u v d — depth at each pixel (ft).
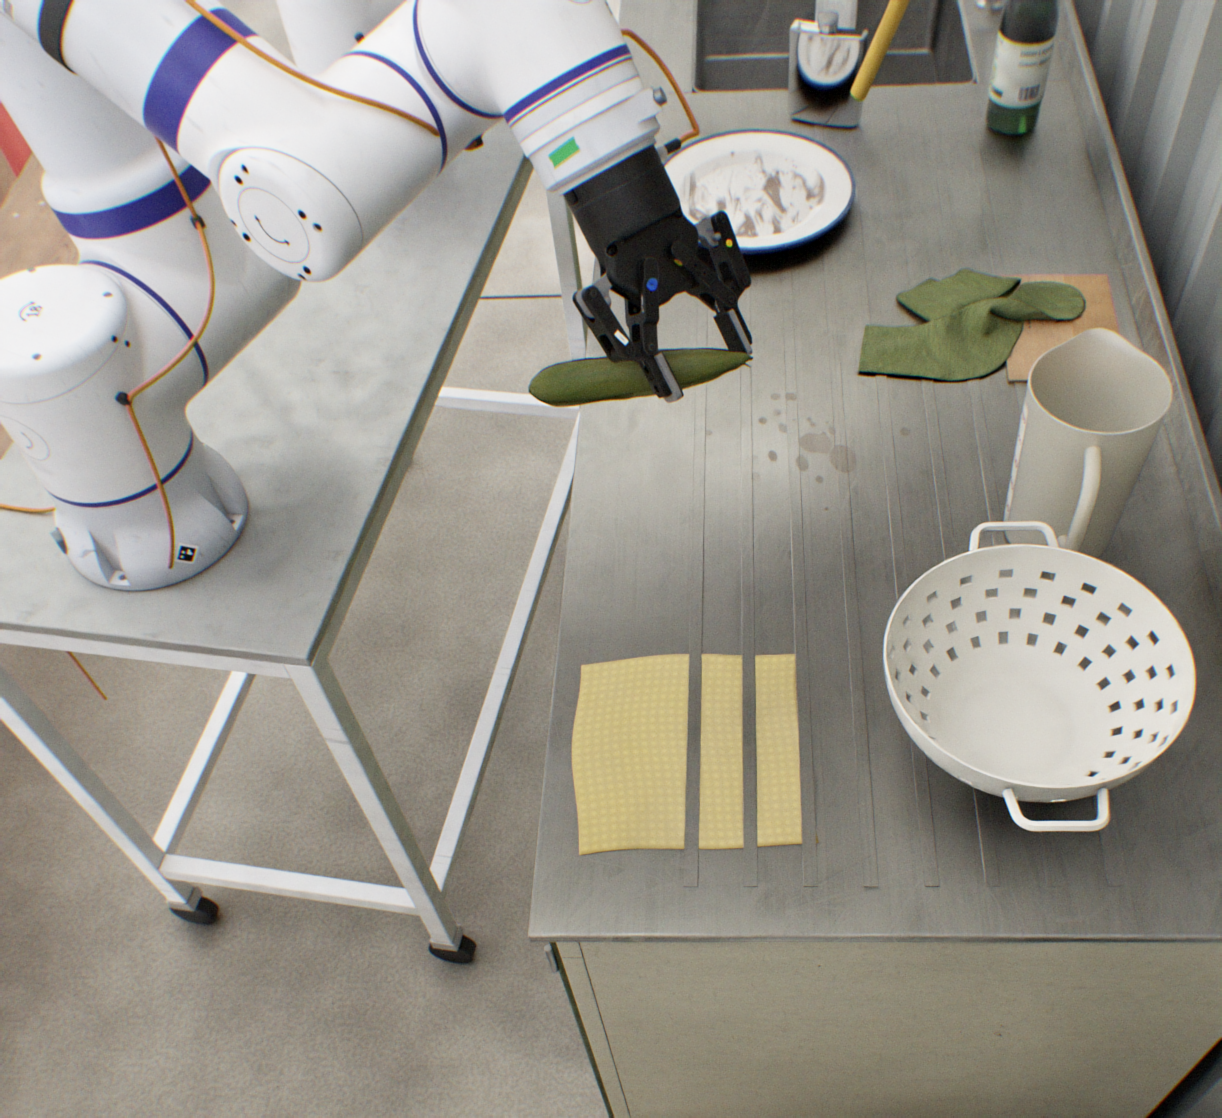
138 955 6.464
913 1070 4.123
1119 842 3.300
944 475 4.072
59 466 3.898
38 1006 6.330
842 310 4.568
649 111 2.820
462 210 5.475
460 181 5.599
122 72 2.651
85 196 3.722
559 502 7.225
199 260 3.951
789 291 4.635
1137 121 5.227
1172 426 4.079
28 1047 6.209
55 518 4.295
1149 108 5.162
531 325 9.165
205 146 2.708
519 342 9.063
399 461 4.701
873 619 3.757
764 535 3.966
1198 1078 4.721
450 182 5.598
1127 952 3.263
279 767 7.080
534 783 6.944
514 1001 6.230
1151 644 3.328
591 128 2.764
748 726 3.554
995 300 4.420
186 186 3.821
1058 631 3.505
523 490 8.222
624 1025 3.810
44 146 3.651
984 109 5.260
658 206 2.883
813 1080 4.235
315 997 6.290
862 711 3.565
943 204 4.893
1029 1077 4.161
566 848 3.364
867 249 4.755
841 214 4.783
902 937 3.181
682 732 3.556
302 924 6.521
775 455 4.165
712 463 4.157
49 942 6.528
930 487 4.051
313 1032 6.186
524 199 10.053
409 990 6.288
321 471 4.599
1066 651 3.503
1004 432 4.177
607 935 3.217
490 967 6.338
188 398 4.108
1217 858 3.261
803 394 4.325
